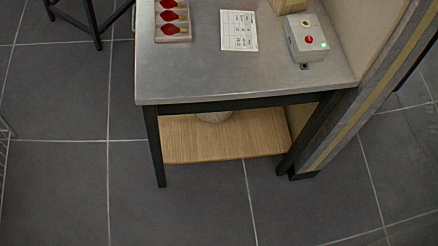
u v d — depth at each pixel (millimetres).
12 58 1834
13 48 1881
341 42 977
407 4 680
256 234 1323
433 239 1271
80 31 1998
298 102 1044
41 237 1225
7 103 1643
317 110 1074
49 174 1428
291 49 943
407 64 830
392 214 1361
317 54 908
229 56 934
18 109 1629
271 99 1006
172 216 1362
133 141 1584
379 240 1281
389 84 898
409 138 1635
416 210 1365
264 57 938
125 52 1920
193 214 1374
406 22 693
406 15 692
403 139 1632
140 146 1570
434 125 1684
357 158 1566
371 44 816
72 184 1412
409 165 1529
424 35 739
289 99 1021
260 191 1457
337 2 989
